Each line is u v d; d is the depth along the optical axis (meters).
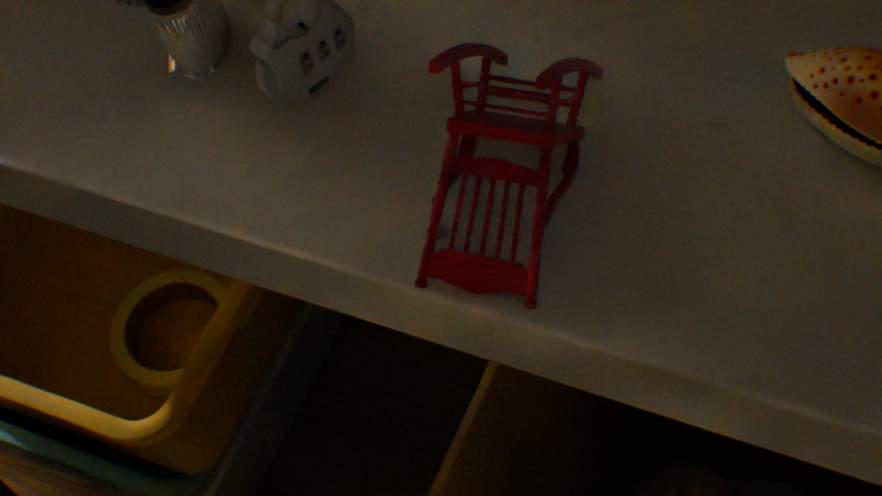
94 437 1.222
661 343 0.587
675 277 0.601
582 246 0.614
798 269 0.593
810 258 0.595
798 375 0.572
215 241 0.659
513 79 0.634
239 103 0.680
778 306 0.587
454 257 0.609
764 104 0.634
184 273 1.278
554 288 0.607
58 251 1.342
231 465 1.307
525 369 0.636
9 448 1.286
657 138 0.634
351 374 1.450
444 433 1.404
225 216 0.651
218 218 0.651
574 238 0.617
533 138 0.597
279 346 1.257
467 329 0.627
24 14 0.728
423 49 0.678
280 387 1.359
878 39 0.640
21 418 1.406
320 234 0.638
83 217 0.699
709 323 0.588
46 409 1.081
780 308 0.586
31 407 1.085
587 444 1.207
